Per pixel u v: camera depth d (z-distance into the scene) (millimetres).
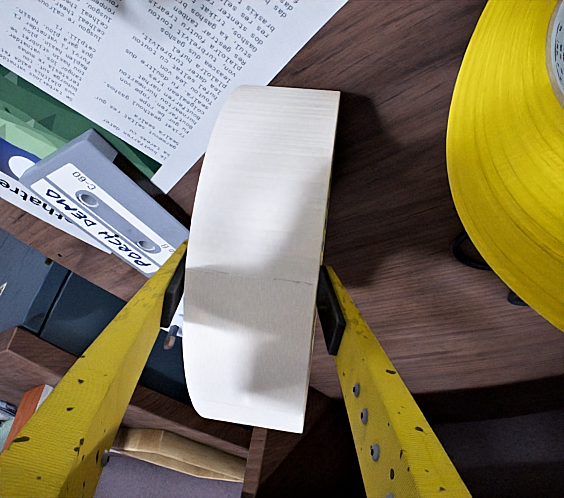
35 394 384
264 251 89
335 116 103
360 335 82
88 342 371
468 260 217
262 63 148
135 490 770
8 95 176
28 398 405
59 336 352
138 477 787
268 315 90
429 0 121
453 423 483
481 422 462
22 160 211
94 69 160
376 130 164
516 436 426
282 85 154
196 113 170
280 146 96
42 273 369
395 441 56
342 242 225
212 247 91
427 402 418
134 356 66
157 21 140
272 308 90
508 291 238
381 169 179
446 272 233
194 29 141
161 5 135
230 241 90
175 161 195
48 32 148
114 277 302
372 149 171
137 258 255
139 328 68
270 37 140
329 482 410
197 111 169
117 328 67
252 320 91
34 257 433
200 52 148
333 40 137
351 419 75
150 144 189
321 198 90
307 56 143
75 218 230
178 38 145
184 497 684
